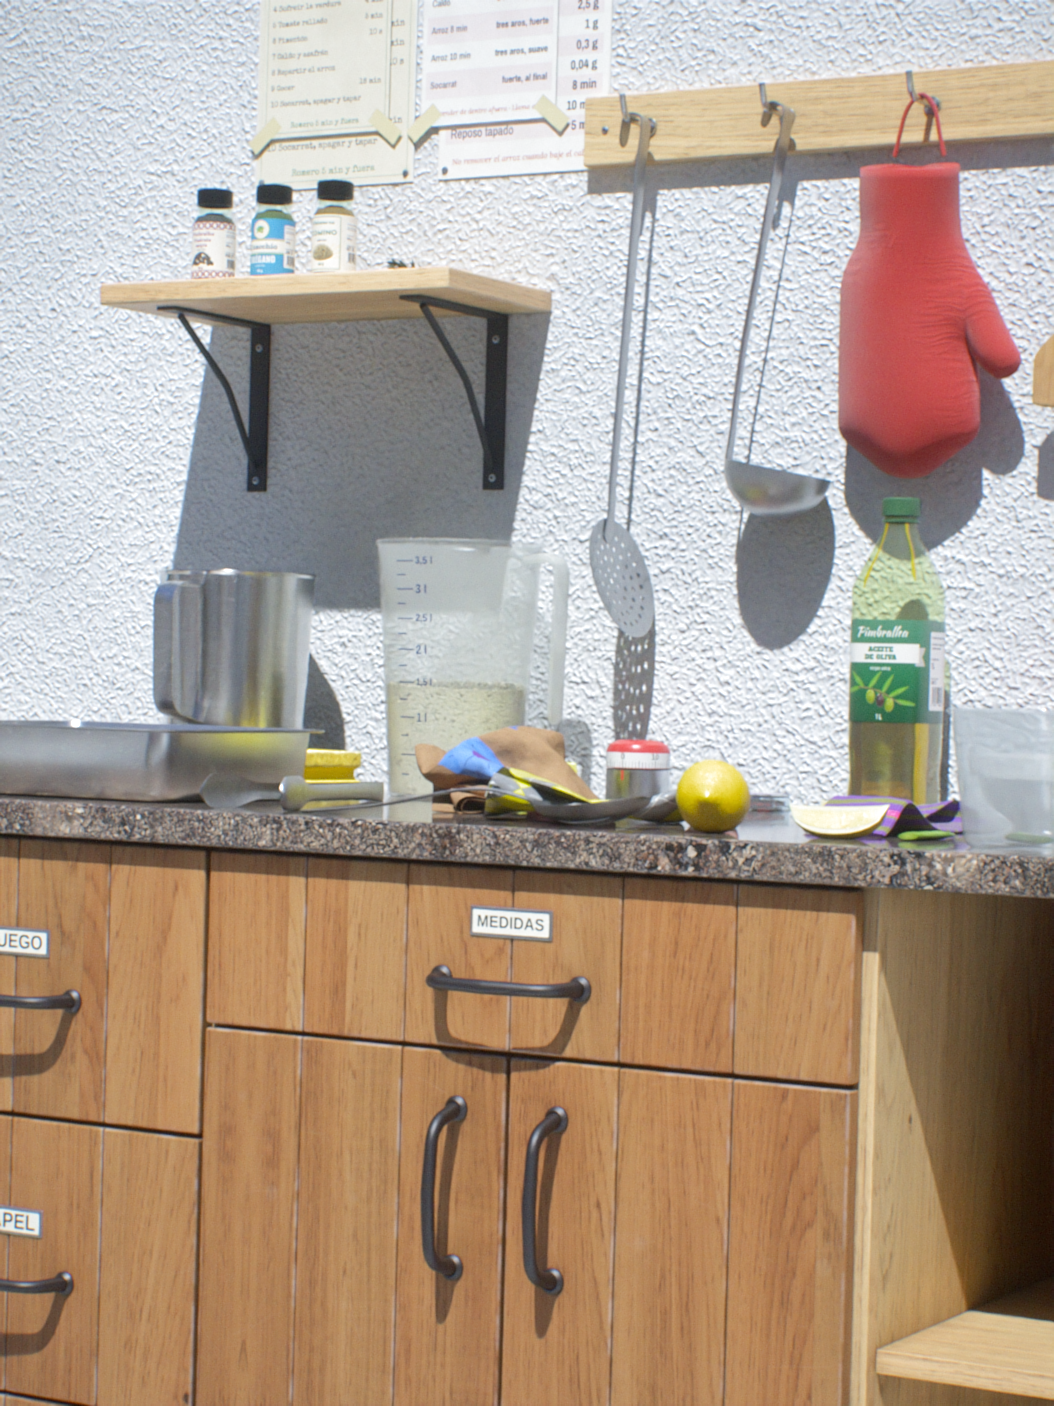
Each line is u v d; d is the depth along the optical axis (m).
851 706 2.848
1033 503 2.875
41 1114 2.717
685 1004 2.398
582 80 3.118
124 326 3.410
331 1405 2.561
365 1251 2.545
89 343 3.434
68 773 2.760
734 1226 2.375
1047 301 2.870
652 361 3.078
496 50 3.165
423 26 3.210
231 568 3.335
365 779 3.246
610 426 3.102
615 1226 2.429
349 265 3.136
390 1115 2.534
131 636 3.402
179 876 2.643
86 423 3.435
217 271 3.205
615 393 3.099
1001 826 2.731
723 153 3.020
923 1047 2.417
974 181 2.907
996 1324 2.458
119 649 3.410
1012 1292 2.595
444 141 3.200
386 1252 2.534
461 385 3.190
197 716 3.095
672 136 3.048
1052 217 2.868
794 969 2.351
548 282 3.139
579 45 3.120
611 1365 2.432
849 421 2.904
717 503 3.041
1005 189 2.892
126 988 2.670
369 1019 2.545
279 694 3.107
